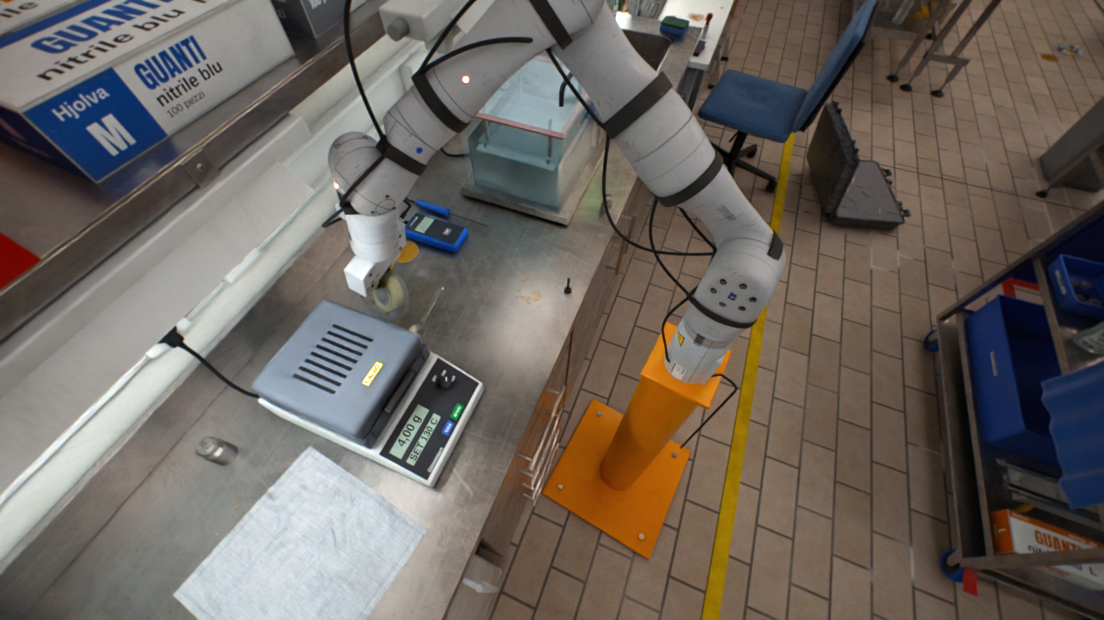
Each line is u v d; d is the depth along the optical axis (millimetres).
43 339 331
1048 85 3048
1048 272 1467
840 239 2268
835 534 1516
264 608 659
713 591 1425
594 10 448
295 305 958
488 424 815
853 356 1895
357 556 696
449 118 497
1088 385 1074
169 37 378
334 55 507
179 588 674
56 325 336
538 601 1411
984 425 1502
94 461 692
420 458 728
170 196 393
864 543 1501
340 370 692
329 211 985
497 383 860
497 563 1469
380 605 662
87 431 668
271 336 920
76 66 346
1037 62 3215
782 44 3377
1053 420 1133
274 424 816
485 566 1003
